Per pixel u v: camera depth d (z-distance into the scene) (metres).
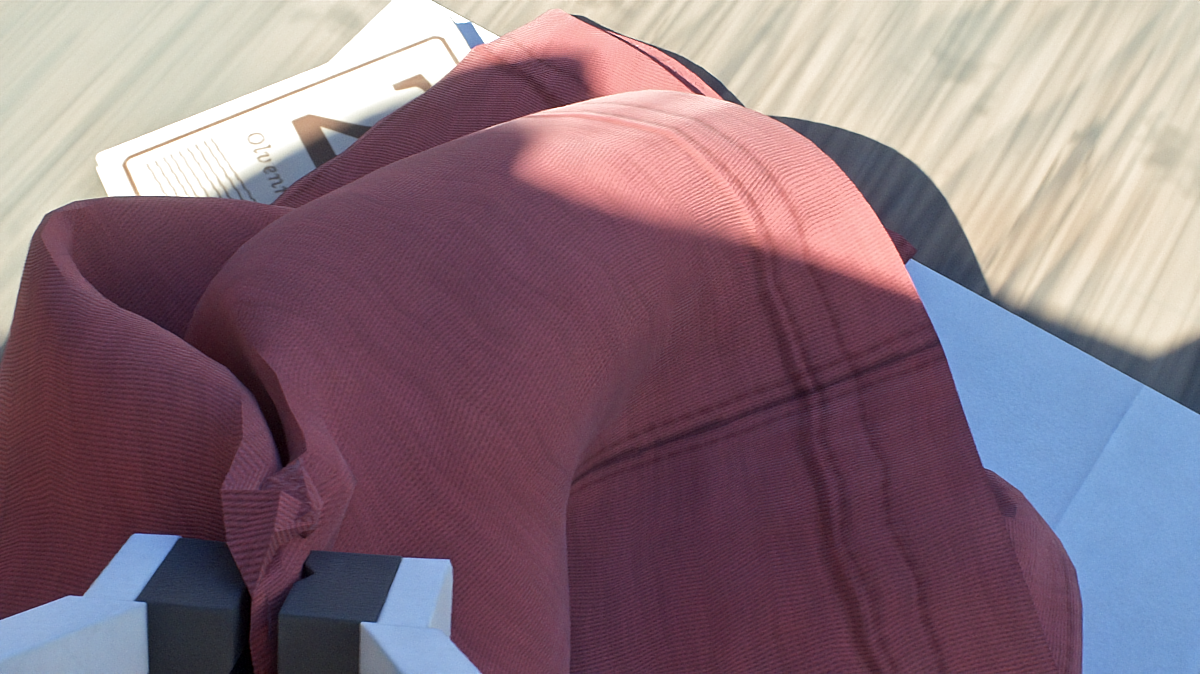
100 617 0.143
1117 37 0.281
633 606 0.201
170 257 0.209
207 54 0.281
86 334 0.174
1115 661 0.221
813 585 0.193
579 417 0.191
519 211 0.195
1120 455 0.238
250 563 0.152
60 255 0.185
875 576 0.191
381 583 0.155
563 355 0.188
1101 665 0.221
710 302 0.213
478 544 0.180
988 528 0.191
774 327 0.219
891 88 0.275
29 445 0.177
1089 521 0.232
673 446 0.216
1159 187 0.264
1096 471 0.236
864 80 0.276
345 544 0.171
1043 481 0.236
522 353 0.185
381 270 0.185
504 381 0.183
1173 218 0.261
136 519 0.170
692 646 0.194
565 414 0.189
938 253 0.258
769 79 0.277
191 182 0.259
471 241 0.190
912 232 0.260
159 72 0.279
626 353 0.199
